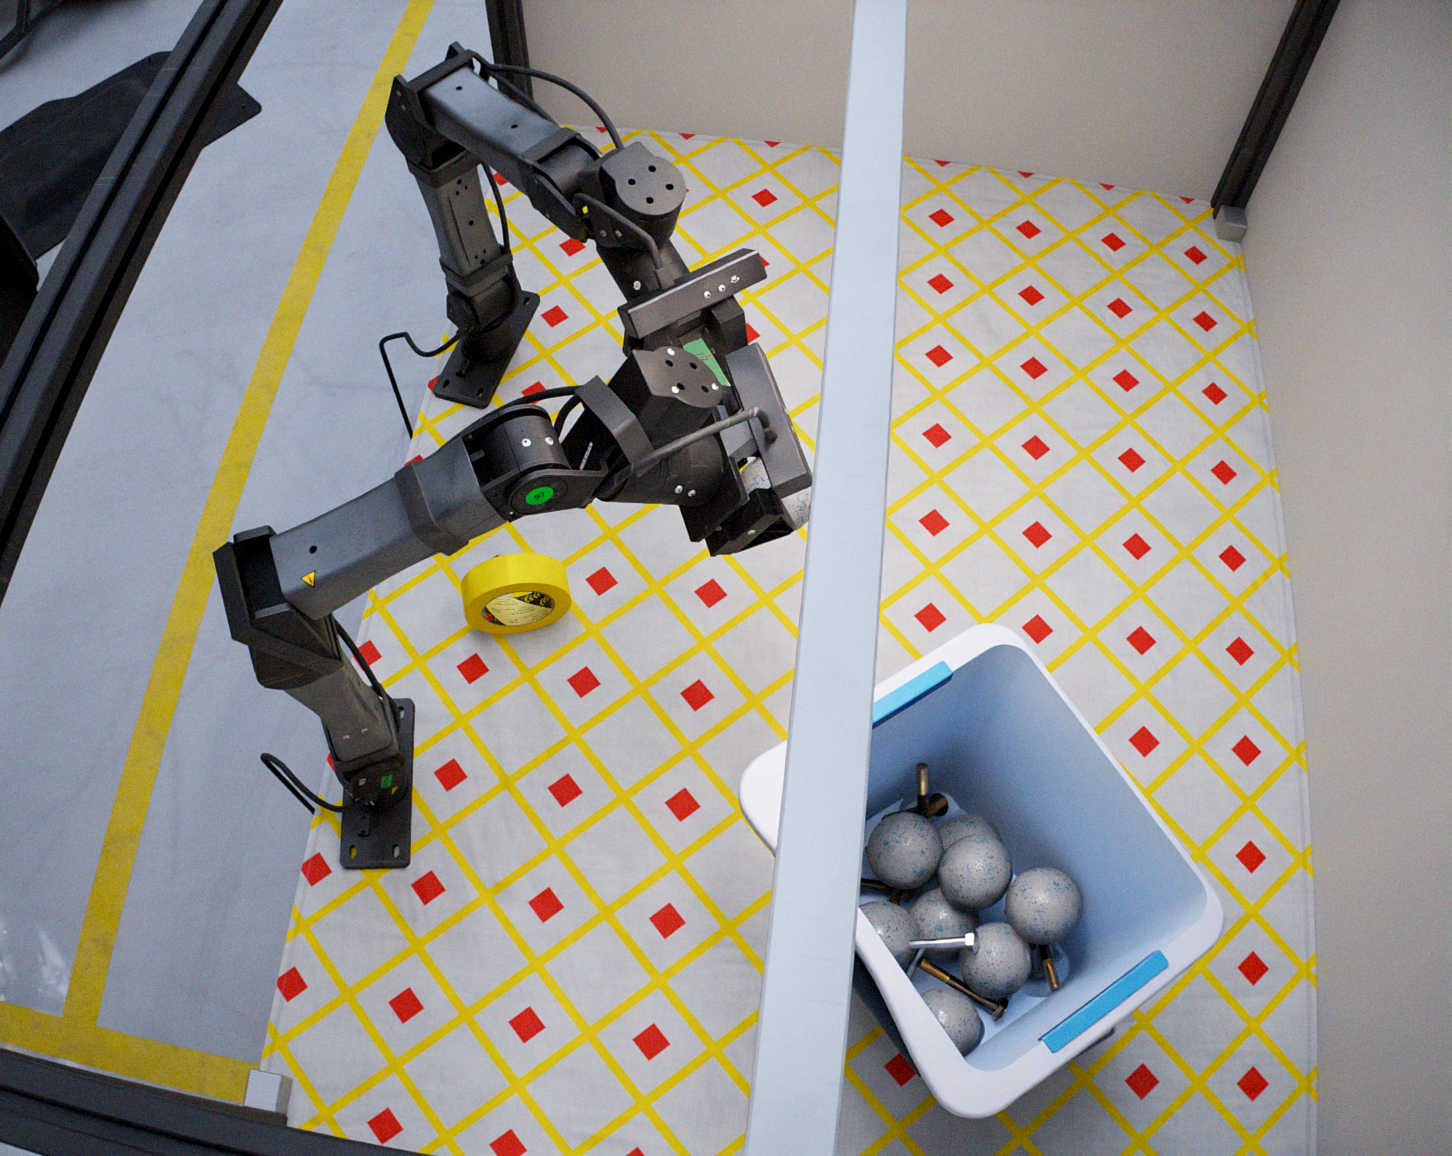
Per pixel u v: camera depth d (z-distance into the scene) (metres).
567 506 0.906
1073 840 1.085
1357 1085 1.065
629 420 0.863
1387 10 1.198
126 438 2.360
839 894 0.500
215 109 0.778
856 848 0.509
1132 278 1.645
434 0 3.021
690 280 0.986
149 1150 0.460
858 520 0.582
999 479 1.484
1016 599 1.409
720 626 1.384
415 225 2.631
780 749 0.963
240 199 2.672
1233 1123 1.135
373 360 2.455
